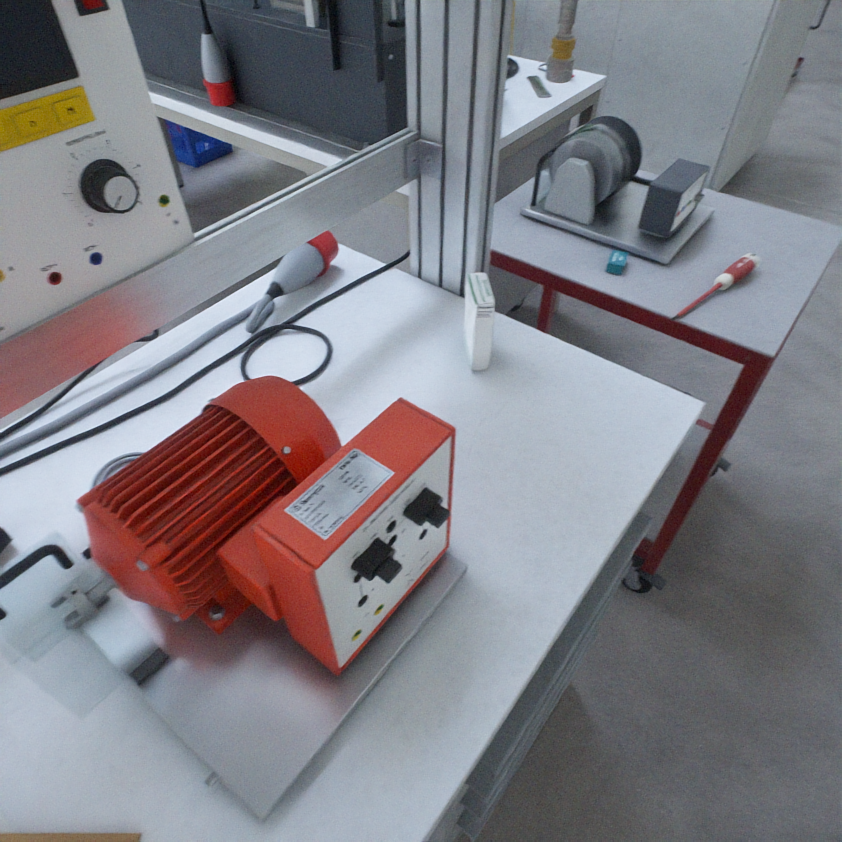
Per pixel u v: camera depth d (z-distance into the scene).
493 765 0.595
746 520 1.517
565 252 1.044
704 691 1.232
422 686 0.513
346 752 0.479
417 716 0.497
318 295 0.909
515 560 0.596
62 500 0.650
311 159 1.292
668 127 2.492
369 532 0.418
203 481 0.479
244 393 0.536
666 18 2.276
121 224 0.528
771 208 1.147
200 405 0.749
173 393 0.758
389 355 0.812
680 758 1.148
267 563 0.420
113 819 0.449
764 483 1.597
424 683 0.515
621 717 1.199
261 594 0.457
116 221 0.523
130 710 0.502
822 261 1.019
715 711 1.206
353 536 0.401
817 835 1.063
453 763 0.473
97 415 0.738
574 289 0.997
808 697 1.223
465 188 0.787
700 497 1.567
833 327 2.051
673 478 1.396
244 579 0.464
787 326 0.898
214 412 0.533
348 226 1.648
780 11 2.101
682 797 1.104
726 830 1.069
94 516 0.462
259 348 0.824
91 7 0.436
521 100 1.464
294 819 0.448
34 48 0.418
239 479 0.503
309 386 0.771
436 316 0.871
